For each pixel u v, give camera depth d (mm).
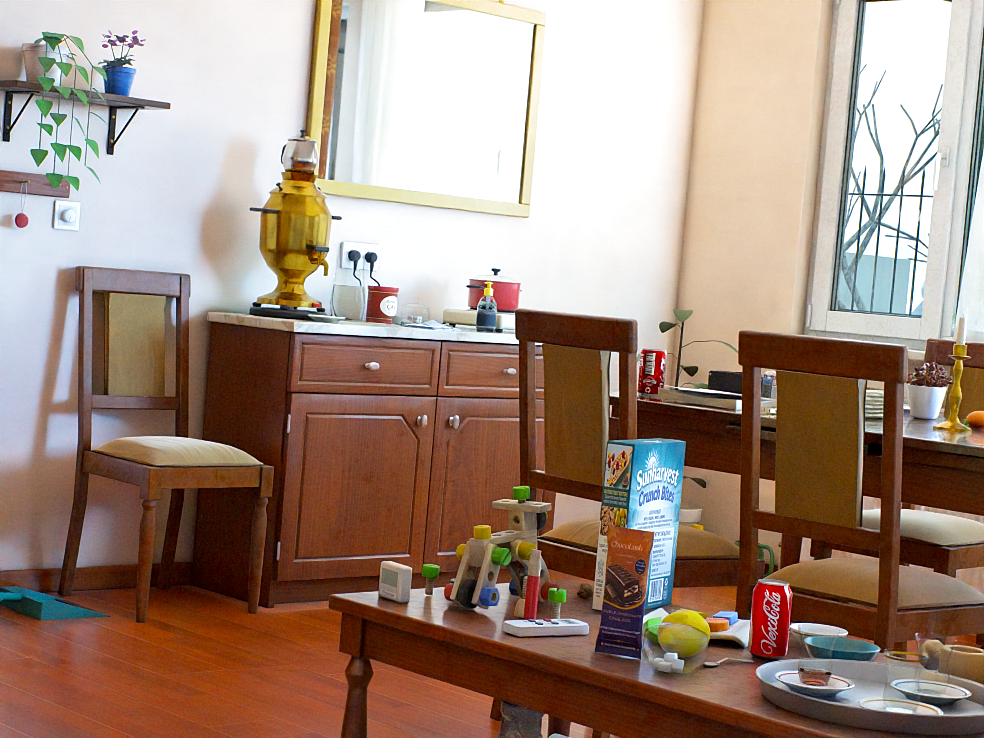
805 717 2634
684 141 7360
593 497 4264
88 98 5394
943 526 5058
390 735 4235
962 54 6592
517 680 2999
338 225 6243
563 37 6863
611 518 3341
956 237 6608
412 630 3142
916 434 4209
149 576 5276
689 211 7387
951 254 6621
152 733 4074
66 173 5542
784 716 2629
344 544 5810
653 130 7234
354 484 5815
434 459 6031
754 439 3980
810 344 3847
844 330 6915
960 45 6599
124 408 5635
